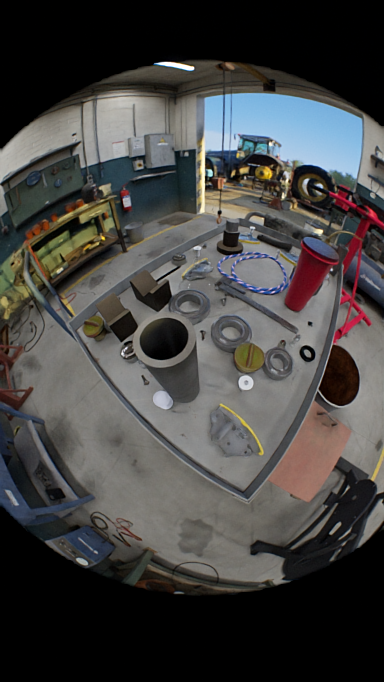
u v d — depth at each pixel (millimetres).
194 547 369
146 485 679
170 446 210
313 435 480
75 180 1182
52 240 1515
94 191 1266
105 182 1585
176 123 1362
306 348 315
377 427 742
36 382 985
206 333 343
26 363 1075
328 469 377
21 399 816
